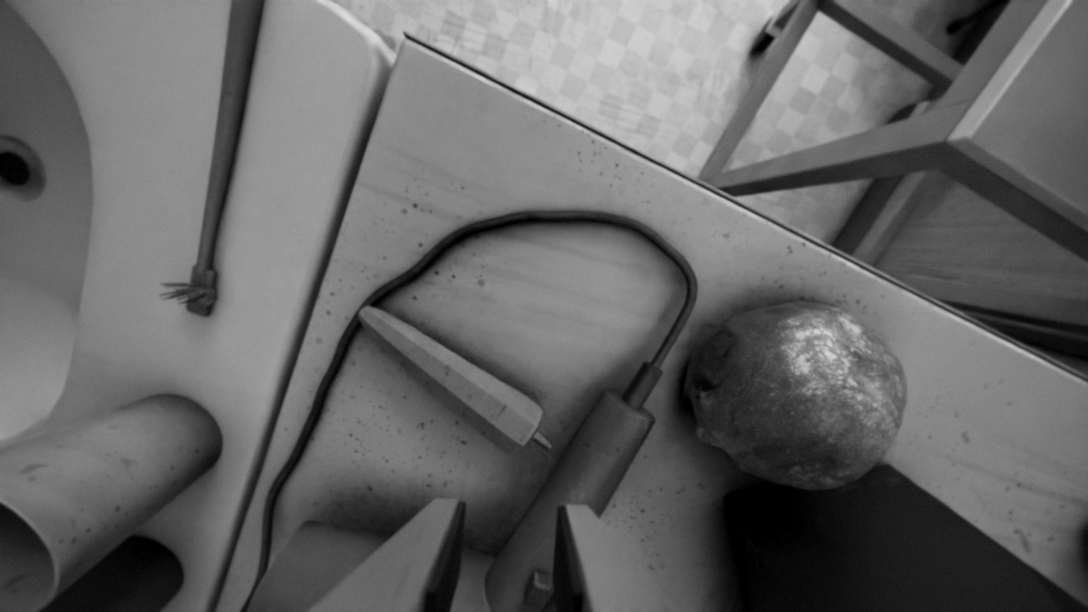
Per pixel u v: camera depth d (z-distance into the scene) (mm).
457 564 89
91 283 207
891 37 669
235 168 191
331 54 178
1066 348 490
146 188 194
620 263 201
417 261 202
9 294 347
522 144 187
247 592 258
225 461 233
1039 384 215
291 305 208
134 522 178
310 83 181
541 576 187
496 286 205
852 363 158
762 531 206
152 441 190
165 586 240
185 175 192
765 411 163
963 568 164
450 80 181
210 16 175
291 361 222
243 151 189
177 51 179
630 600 62
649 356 214
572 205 194
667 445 227
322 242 202
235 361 217
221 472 235
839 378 155
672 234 197
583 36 852
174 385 221
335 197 196
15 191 342
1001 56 258
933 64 679
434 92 182
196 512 242
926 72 694
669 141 904
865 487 215
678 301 206
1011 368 213
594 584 66
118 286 207
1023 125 248
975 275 628
